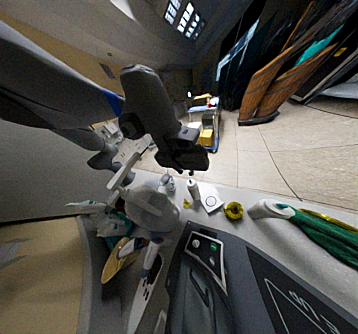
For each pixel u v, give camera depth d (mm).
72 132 379
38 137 508
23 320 302
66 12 1735
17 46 197
